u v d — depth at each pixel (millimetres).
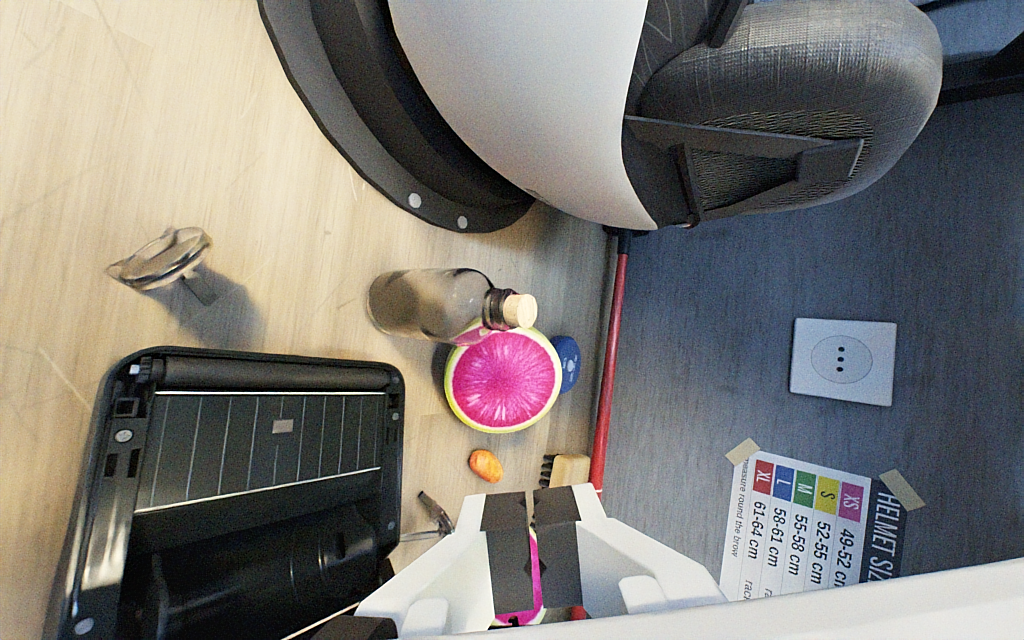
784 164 123
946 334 324
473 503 80
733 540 405
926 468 322
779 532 381
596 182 142
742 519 402
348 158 184
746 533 398
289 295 169
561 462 352
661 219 176
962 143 330
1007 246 307
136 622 118
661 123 106
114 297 123
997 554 290
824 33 79
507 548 69
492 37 100
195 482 122
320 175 176
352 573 164
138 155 125
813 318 381
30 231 107
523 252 318
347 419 170
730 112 98
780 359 399
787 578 372
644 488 470
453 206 236
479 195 223
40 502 112
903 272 347
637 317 501
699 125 105
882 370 342
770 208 156
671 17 85
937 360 326
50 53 107
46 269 111
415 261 226
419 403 236
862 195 372
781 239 411
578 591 70
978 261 317
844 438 359
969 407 310
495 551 69
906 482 328
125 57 121
